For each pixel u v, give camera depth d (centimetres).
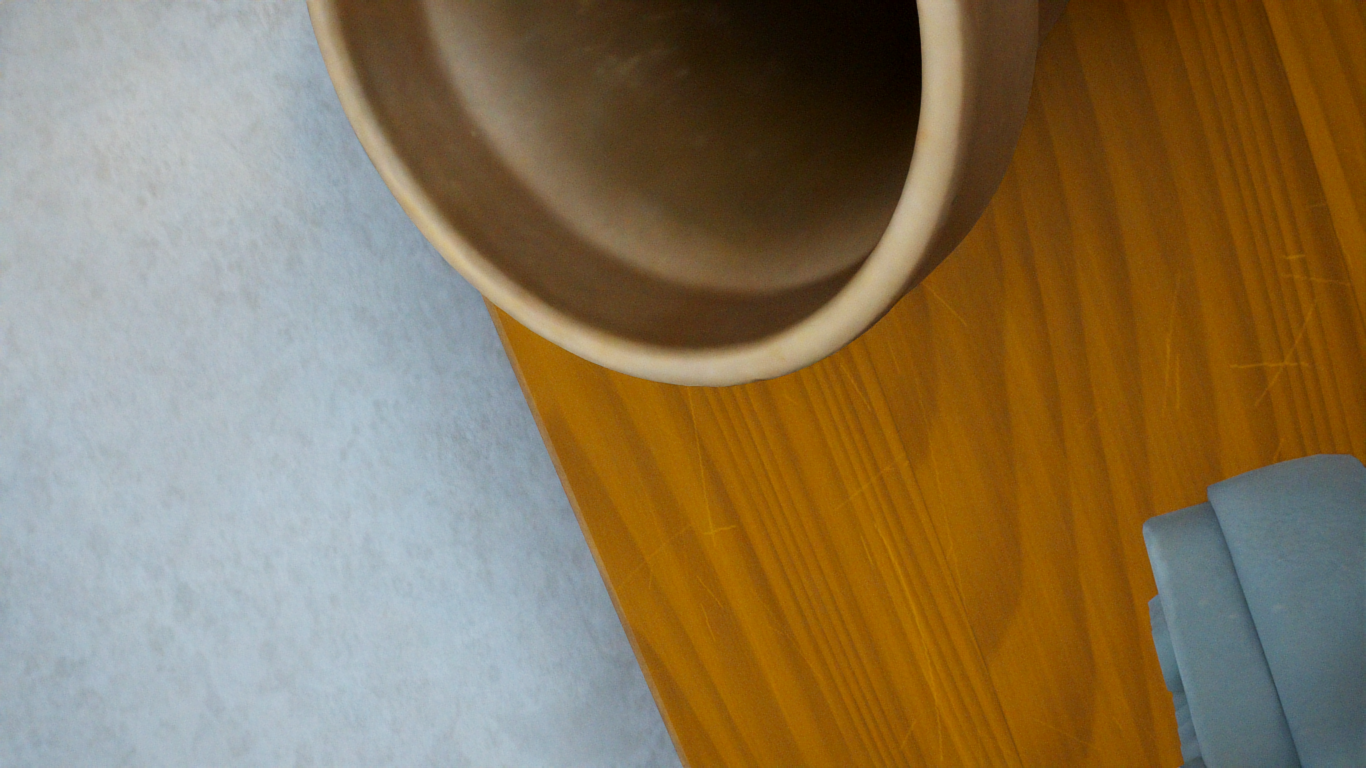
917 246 26.7
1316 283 34.7
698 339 30.3
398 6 32.2
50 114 45.1
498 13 33.1
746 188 32.9
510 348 47.2
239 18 49.2
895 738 45.3
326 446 49.8
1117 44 35.0
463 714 52.0
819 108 34.3
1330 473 9.0
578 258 32.3
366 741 49.7
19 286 44.1
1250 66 33.7
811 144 33.5
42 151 44.9
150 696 45.4
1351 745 7.1
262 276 49.0
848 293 27.7
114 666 44.8
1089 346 38.0
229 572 47.4
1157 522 9.3
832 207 31.5
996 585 41.7
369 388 51.0
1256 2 33.1
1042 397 39.1
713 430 44.5
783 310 29.8
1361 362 34.8
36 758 43.1
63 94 45.4
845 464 42.7
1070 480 39.5
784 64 35.1
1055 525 40.2
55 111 45.2
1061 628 41.2
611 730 55.7
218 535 47.3
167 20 47.7
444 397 52.7
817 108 34.3
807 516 44.0
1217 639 8.2
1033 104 36.4
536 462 54.8
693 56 34.7
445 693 51.6
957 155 25.9
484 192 32.5
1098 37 35.1
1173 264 36.2
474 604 52.7
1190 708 7.9
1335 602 8.0
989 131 26.5
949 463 41.1
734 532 45.5
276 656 48.0
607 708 55.7
